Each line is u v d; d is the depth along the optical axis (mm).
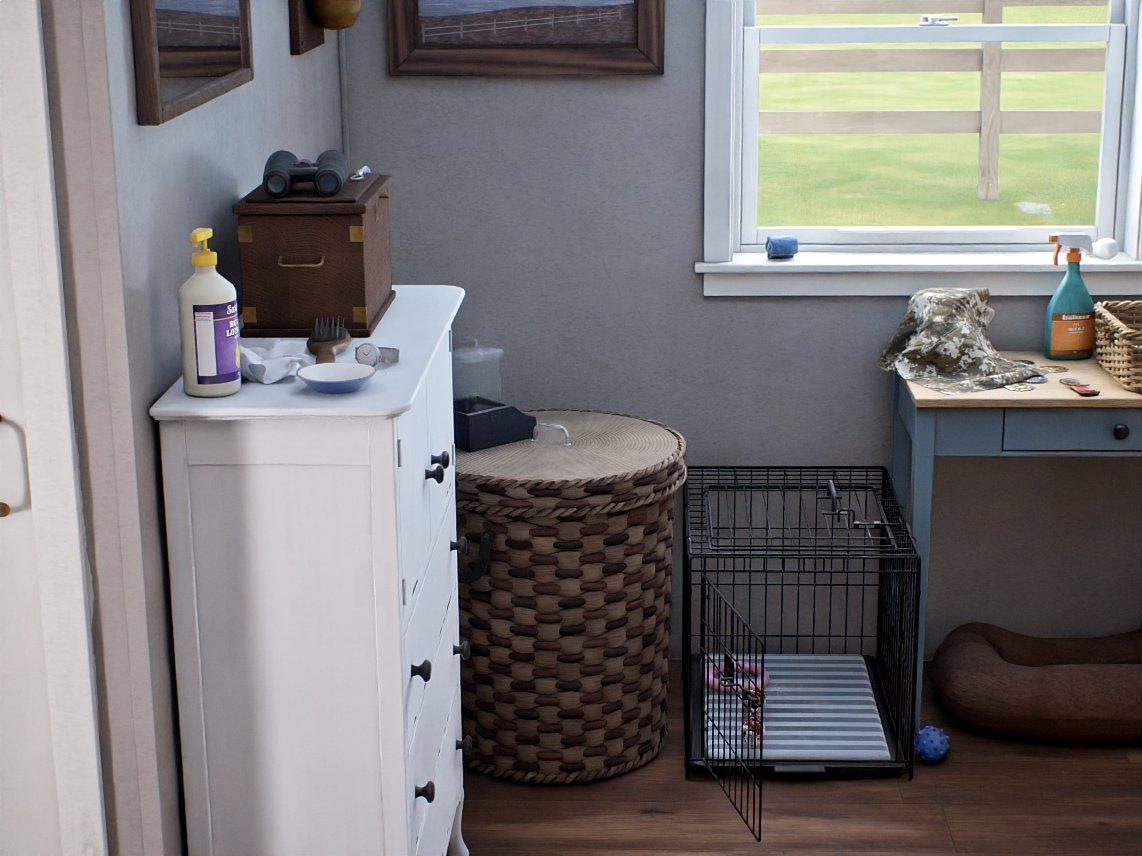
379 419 2629
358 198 3005
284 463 2681
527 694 3902
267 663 2765
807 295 4341
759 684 4276
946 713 4280
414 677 2893
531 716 3910
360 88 4272
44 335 2526
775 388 4411
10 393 2617
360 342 2993
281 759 2803
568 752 3936
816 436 4437
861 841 3712
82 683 2651
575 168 4299
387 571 2714
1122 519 4459
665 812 3836
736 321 4374
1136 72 4293
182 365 2683
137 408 2590
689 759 3958
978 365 4107
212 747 2802
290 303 3019
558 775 3948
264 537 2715
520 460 3888
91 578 2627
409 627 2833
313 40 3822
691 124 4263
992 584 4513
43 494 2584
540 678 3890
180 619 2745
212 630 2755
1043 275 4307
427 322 3126
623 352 4404
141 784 2701
